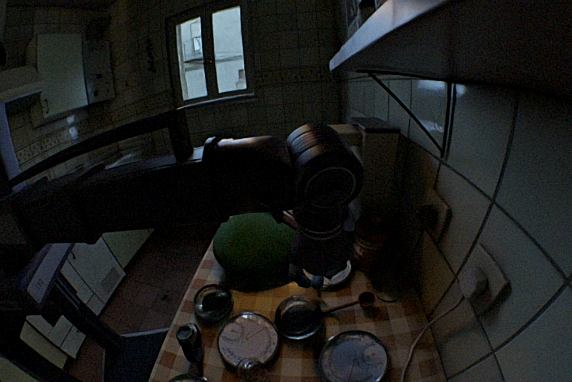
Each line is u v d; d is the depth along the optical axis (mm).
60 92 721
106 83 1247
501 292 152
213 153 165
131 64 1321
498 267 167
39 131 711
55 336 413
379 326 337
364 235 422
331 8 1144
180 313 374
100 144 144
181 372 249
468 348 182
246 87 1514
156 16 1117
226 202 167
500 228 176
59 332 457
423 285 372
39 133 714
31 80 399
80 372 436
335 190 167
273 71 1415
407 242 477
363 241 431
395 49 107
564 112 68
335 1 1066
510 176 159
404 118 462
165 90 1475
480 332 170
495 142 180
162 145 1727
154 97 1499
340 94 1447
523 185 138
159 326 948
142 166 166
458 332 220
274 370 275
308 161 162
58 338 428
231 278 479
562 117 72
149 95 1487
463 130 246
